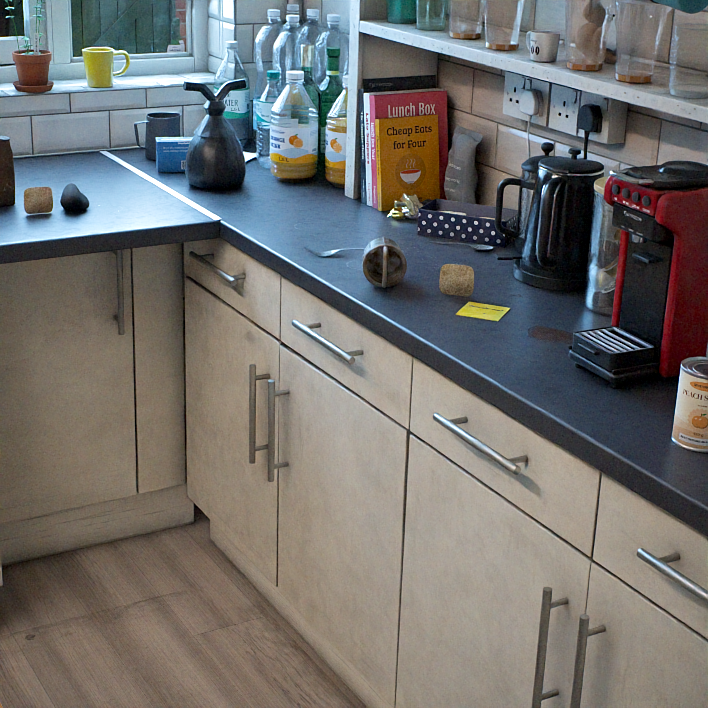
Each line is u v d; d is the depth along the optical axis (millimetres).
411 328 2242
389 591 2464
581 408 1946
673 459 1793
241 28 3491
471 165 2888
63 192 2851
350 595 2606
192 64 3634
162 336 3188
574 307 2373
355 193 3031
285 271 2595
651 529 1794
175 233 2790
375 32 2842
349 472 2532
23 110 3275
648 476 1753
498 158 2895
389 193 2940
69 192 2828
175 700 2773
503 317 2310
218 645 2966
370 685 2745
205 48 3638
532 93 2653
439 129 2991
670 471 1758
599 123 2514
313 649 2959
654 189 1941
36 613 3063
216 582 3216
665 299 2007
